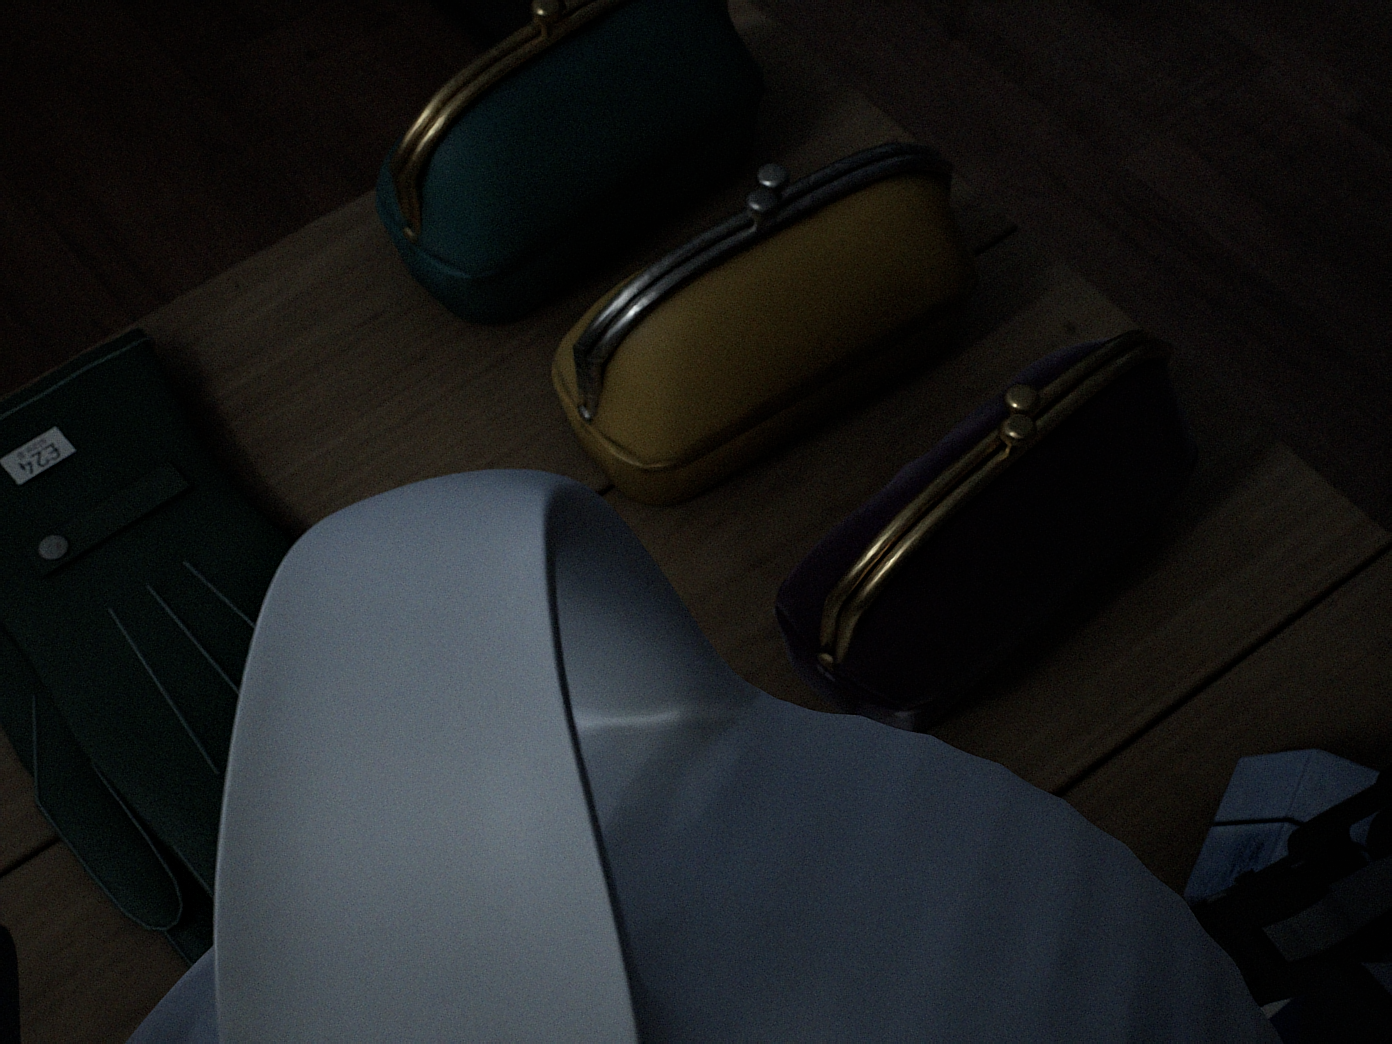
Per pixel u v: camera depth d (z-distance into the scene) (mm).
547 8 510
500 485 103
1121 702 516
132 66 1681
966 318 582
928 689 471
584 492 110
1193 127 1600
